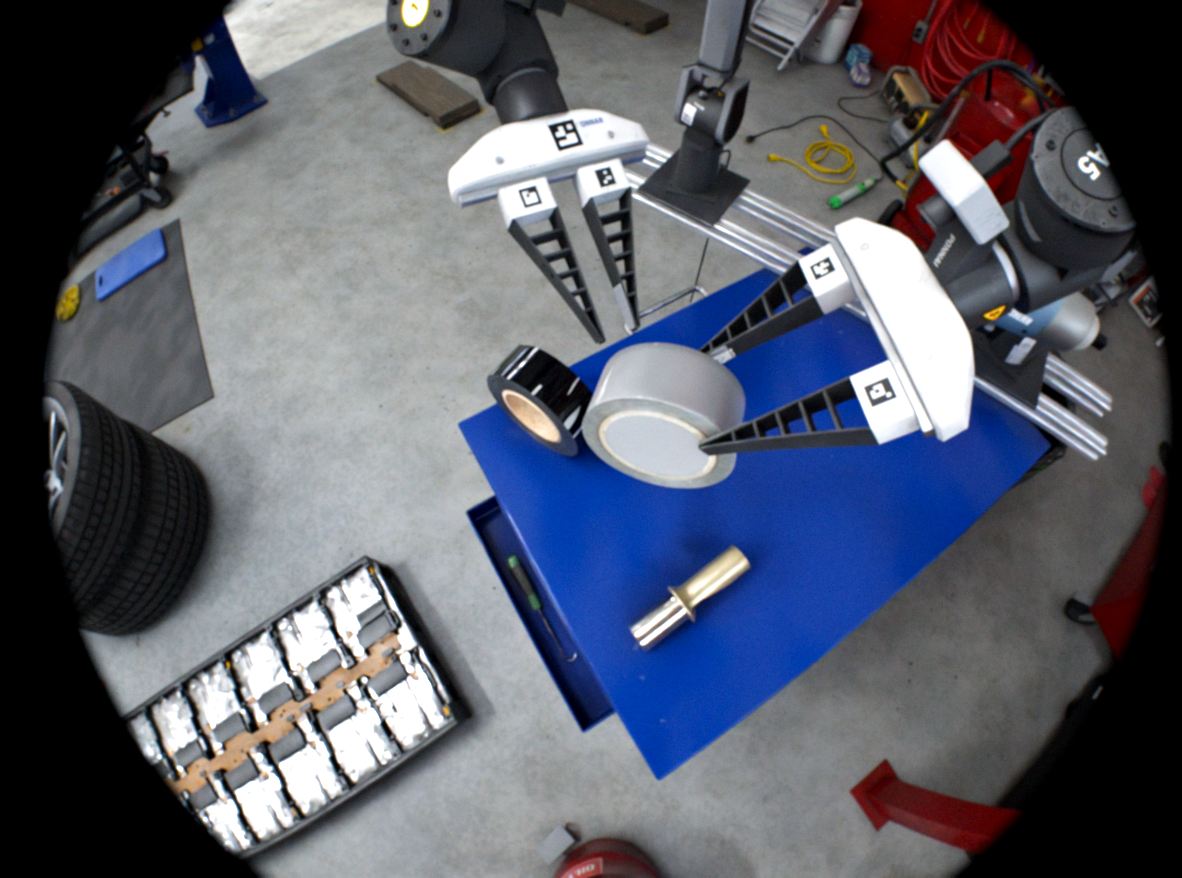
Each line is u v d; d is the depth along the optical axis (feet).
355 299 6.193
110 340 5.856
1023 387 2.071
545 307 6.201
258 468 5.178
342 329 5.989
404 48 0.912
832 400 0.927
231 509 4.968
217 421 5.405
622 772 4.089
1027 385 2.076
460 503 5.089
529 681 4.393
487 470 1.965
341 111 8.015
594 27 9.390
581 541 1.854
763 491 1.958
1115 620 3.863
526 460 1.987
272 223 6.793
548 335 6.020
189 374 5.646
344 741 3.730
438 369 5.772
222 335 5.925
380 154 7.466
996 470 2.022
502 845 3.804
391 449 5.324
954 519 1.923
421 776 4.012
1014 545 5.019
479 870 3.706
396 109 8.016
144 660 4.236
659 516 1.903
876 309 0.898
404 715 3.839
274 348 5.851
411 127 7.780
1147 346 6.383
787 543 1.871
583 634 1.714
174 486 4.414
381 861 3.683
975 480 1.999
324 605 4.158
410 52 0.908
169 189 7.208
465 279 6.365
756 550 1.856
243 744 3.648
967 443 2.074
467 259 6.514
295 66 8.796
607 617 1.741
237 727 3.670
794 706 4.342
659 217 6.943
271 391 5.592
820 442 0.905
